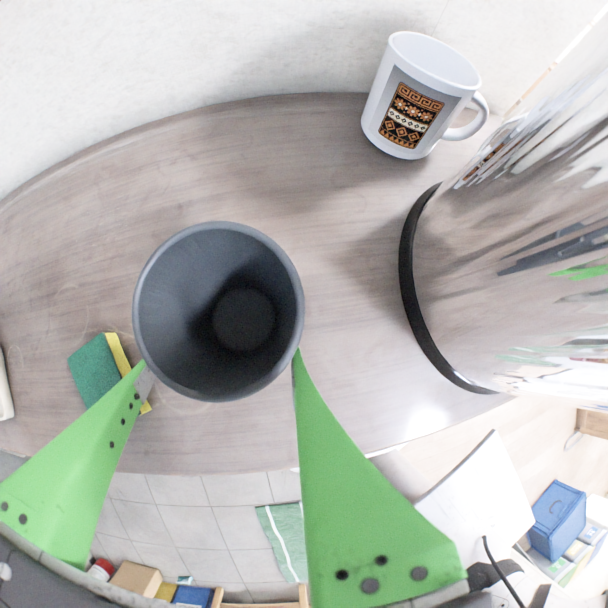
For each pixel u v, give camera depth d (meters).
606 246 0.052
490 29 0.134
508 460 0.307
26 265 0.212
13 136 0.144
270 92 0.254
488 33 0.141
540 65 0.157
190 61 0.180
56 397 0.200
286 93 0.260
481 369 0.169
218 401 0.120
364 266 0.236
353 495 0.064
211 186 0.236
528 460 1.080
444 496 0.295
